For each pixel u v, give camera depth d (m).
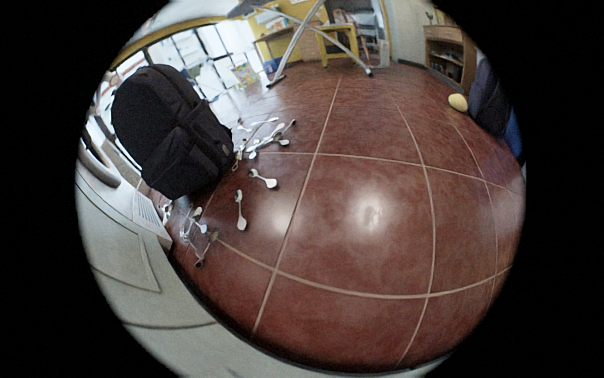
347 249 0.177
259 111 0.577
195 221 0.282
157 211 0.397
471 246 0.086
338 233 0.194
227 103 1.081
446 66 0.523
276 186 0.277
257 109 0.607
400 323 0.084
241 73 1.416
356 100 0.420
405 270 0.131
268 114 0.516
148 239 0.140
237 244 0.224
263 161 0.336
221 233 0.246
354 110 0.378
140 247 0.094
